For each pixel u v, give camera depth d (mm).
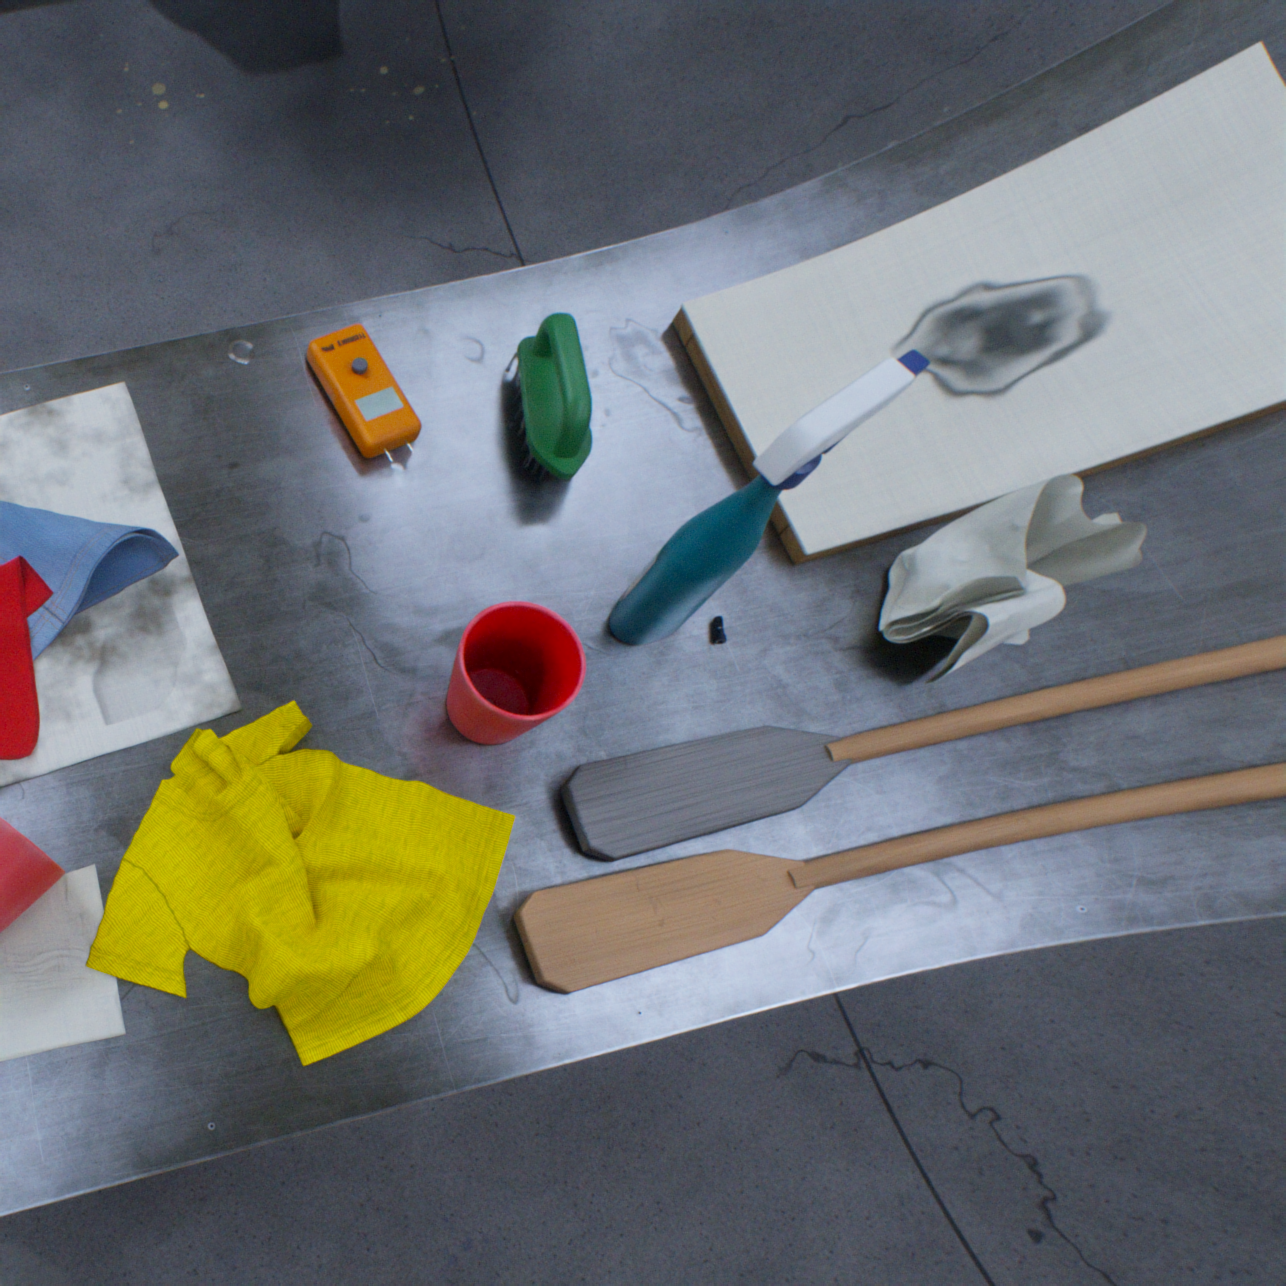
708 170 2231
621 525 953
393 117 2273
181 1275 1595
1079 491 854
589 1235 1621
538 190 2222
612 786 856
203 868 838
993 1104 1691
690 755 865
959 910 852
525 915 823
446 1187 1638
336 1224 1619
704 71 2291
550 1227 1623
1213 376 960
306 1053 806
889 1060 1707
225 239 2176
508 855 860
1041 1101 1695
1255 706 903
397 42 2324
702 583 812
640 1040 818
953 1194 1651
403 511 954
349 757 883
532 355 962
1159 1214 1657
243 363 998
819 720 900
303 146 2250
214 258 2162
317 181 2224
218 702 894
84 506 949
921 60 2269
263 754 850
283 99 2283
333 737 888
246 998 822
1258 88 1024
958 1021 1727
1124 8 2260
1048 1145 1677
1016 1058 1713
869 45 2285
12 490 953
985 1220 1642
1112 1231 1647
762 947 841
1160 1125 1692
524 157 2245
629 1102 1680
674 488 965
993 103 1069
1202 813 878
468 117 2274
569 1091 1684
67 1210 1619
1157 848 869
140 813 866
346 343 975
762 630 924
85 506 949
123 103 2273
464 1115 1670
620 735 893
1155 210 1003
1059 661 916
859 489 941
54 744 881
